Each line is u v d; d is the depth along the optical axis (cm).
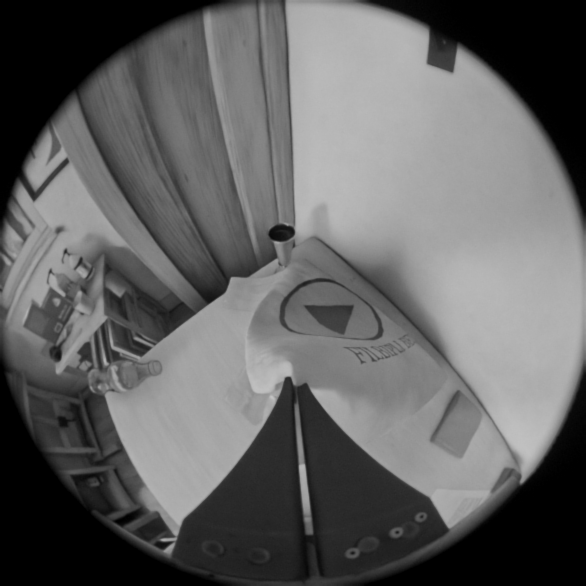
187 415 20.5
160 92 8.2
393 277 25.6
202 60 7.4
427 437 17.5
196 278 32.0
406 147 12.4
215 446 18.6
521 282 8.8
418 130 10.2
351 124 14.9
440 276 18.3
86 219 45.2
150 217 18.5
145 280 94.5
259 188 27.4
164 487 13.5
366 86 9.9
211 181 21.9
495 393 15.0
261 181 26.6
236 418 20.8
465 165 8.9
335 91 12.5
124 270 78.8
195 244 26.9
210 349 25.5
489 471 9.6
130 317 71.4
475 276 13.9
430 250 17.8
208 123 15.1
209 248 30.3
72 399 62.7
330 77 11.1
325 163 22.2
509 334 11.6
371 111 12.0
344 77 10.3
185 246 25.8
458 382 20.8
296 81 13.9
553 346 5.3
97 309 46.5
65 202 31.0
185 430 19.4
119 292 83.4
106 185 11.0
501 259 10.2
